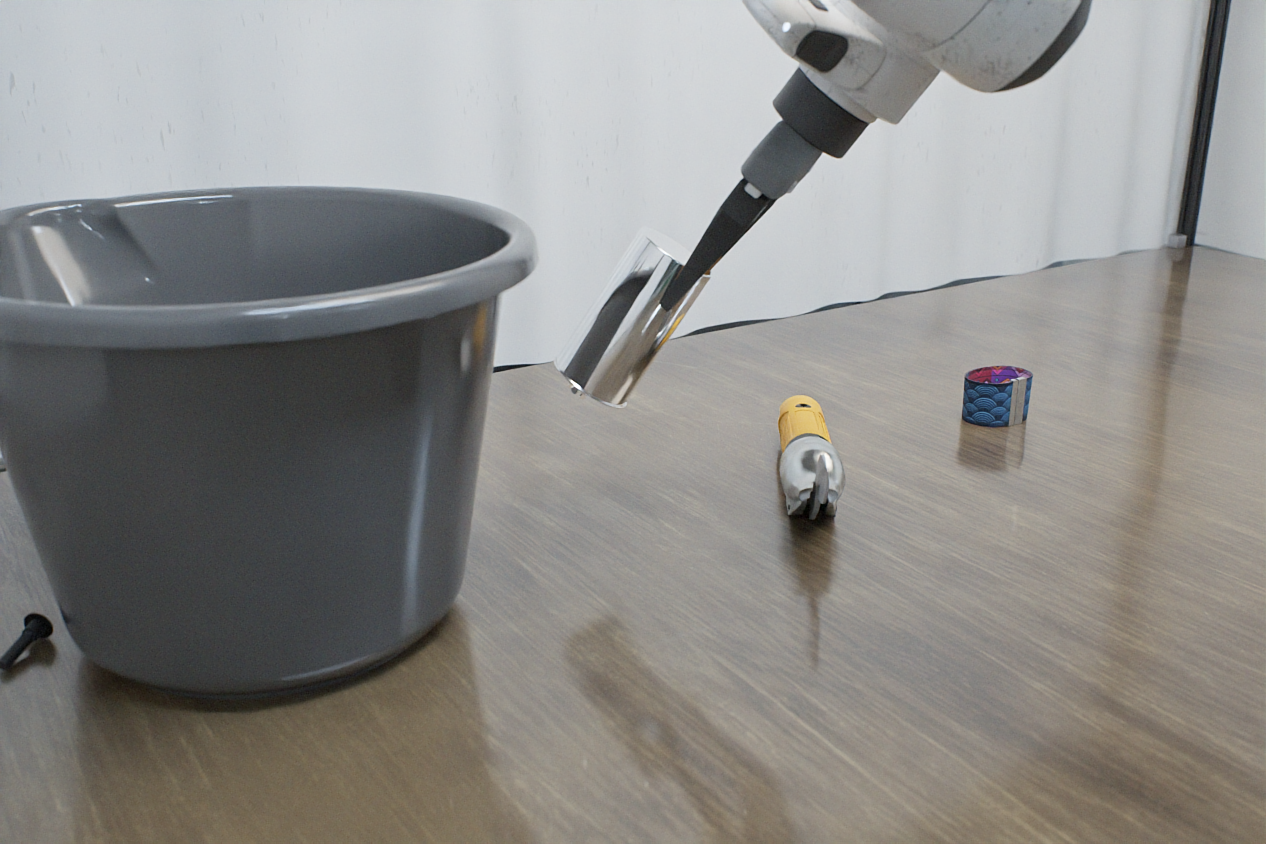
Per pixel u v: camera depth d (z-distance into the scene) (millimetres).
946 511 980
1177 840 615
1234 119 1818
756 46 1391
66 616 732
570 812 634
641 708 722
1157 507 988
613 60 1290
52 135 1018
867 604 839
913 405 1211
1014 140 1650
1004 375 1193
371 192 887
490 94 1233
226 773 663
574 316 1355
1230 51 1808
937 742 691
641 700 729
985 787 654
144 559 665
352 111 1162
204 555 662
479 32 1209
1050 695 736
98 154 1047
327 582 691
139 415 622
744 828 623
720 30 1360
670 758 677
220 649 692
